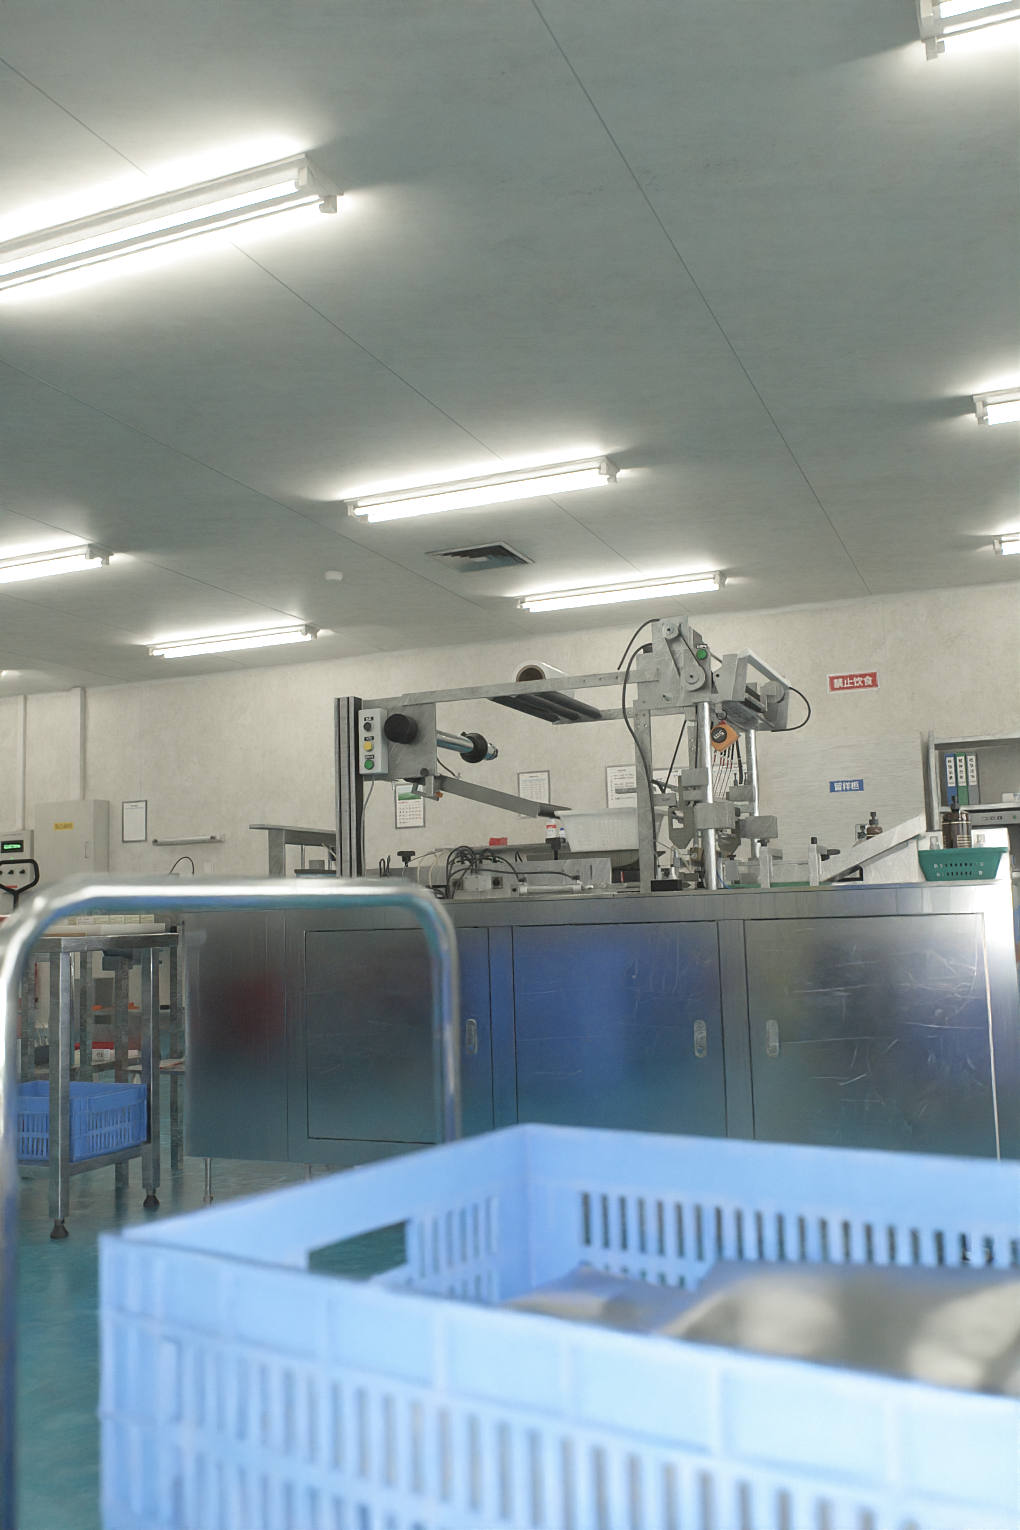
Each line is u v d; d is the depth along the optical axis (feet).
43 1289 9.367
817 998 9.599
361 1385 1.990
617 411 16.459
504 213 11.683
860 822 24.952
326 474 18.472
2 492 18.753
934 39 9.200
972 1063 9.143
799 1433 1.589
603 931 10.283
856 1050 9.456
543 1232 3.412
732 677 10.600
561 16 9.084
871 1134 9.358
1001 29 9.034
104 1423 2.308
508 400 16.001
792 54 9.561
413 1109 10.763
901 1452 1.507
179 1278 2.246
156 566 22.946
